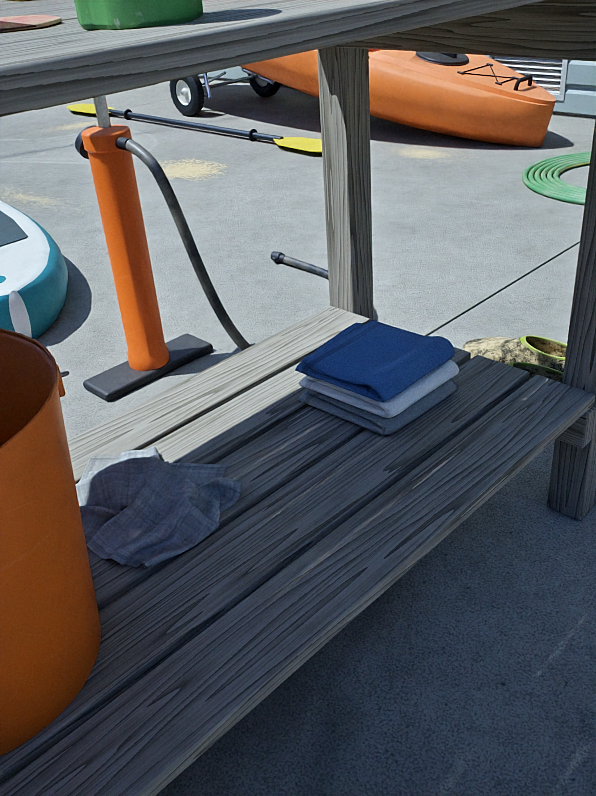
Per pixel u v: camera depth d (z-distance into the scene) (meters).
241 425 1.111
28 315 1.898
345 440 1.073
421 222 2.520
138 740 0.684
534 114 3.108
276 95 4.623
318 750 0.928
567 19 0.903
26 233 2.211
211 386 1.213
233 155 3.442
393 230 2.472
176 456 1.055
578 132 3.393
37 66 0.368
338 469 1.006
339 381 1.071
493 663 1.019
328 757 0.920
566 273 2.092
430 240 2.374
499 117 3.132
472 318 1.896
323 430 1.086
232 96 4.690
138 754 0.673
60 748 0.683
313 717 0.967
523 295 1.990
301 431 1.088
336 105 1.238
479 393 1.143
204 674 0.741
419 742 0.929
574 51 0.913
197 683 0.732
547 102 3.093
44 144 3.886
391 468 1.001
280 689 1.006
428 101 3.202
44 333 1.982
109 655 0.768
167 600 0.827
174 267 2.319
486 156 3.155
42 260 2.018
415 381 1.057
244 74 5.040
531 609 1.094
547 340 1.661
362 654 1.046
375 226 2.516
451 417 1.093
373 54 3.341
